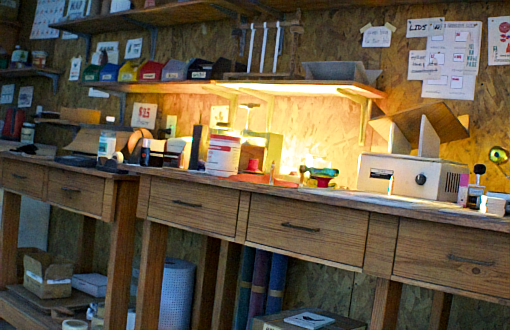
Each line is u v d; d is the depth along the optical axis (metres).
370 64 2.143
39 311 2.469
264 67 2.487
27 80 3.931
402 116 1.766
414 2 2.009
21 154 2.506
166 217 1.869
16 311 2.472
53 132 3.622
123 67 2.791
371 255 1.374
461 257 1.193
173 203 1.852
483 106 1.841
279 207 1.570
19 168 2.517
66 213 3.450
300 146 2.332
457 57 1.911
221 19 2.683
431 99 1.970
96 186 2.093
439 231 1.264
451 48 1.927
